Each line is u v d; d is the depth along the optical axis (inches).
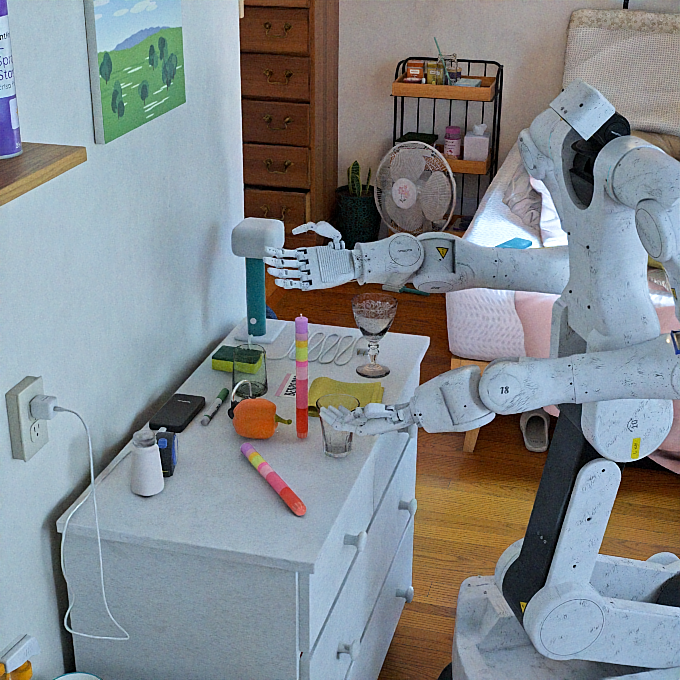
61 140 72.24
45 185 70.92
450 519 133.63
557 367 72.76
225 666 76.37
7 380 69.10
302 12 195.07
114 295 82.19
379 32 211.95
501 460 146.51
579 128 70.53
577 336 81.38
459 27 207.80
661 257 65.88
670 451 136.62
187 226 94.14
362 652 91.98
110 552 75.22
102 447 83.07
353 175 217.31
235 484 79.11
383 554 96.17
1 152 58.64
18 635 73.97
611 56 192.08
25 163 58.02
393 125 217.98
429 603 118.83
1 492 69.88
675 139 187.43
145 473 76.75
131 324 85.58
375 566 93.29
